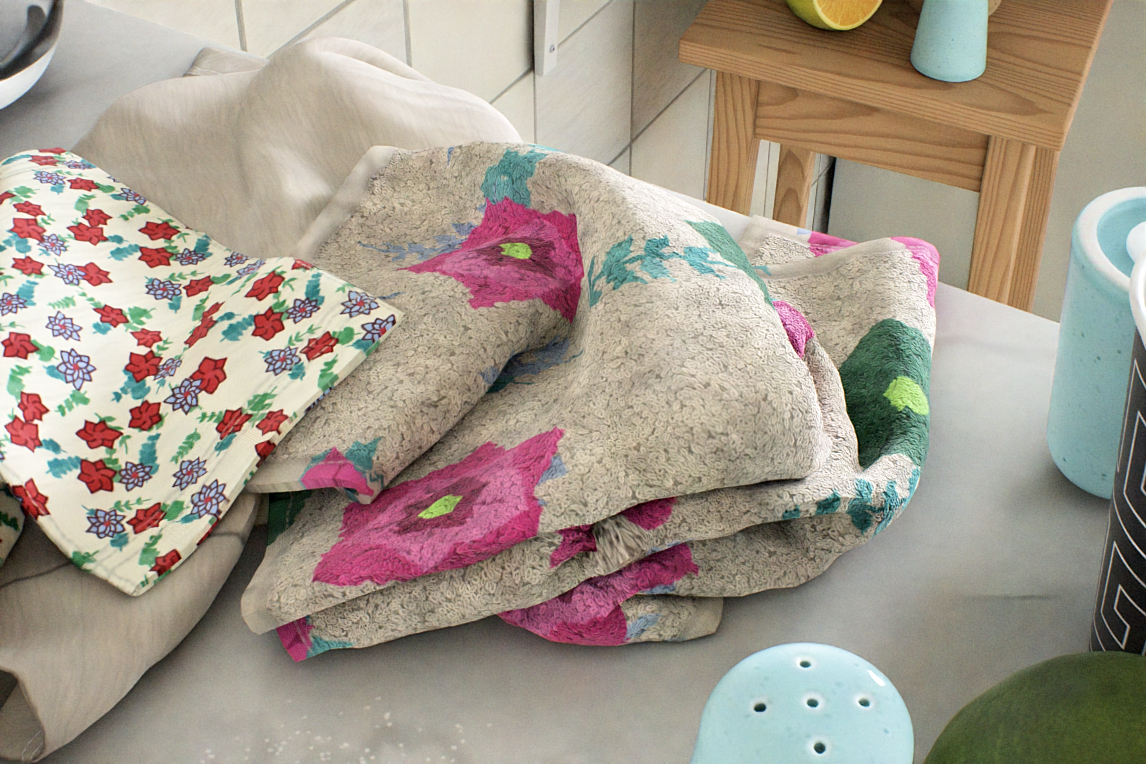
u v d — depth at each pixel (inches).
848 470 18.06
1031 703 13.39
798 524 17.84
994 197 49.35
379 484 17.55
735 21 50.21
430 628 16.71
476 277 19.32
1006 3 51.34
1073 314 17.35
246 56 25.77
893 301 20.24
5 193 21.03
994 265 50.72
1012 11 50.97
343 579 16.12
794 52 48.89
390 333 18.81
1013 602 17.59
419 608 16.55
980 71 47.87
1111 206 17.51
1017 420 19.70
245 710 16.52
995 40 49.62
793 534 17.80
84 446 18.31
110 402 18.84
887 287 20.46
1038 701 13.36
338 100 22.45
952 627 17.34
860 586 17.78
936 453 19.29
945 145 49.33
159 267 20.80
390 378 18.32
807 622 17.41
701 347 17.09
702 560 17.17
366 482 17.29
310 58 23.07
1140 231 17.26
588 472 16.30
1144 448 14.54
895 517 17.75
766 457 16.71
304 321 19.06
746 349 17.09
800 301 20.85
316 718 16.46
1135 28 63.99
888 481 17.56
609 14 51.25
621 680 16.84
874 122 49.84
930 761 13.93
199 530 17.36
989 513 18.57
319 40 23.62
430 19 42.38
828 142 50.93
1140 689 13.21
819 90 48.50
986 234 50.21
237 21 35.71
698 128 60.70
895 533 18.35
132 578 16.91
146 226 21.43
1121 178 68.13
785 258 21.75
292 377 18.45
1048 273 72.71
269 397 18.30
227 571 17.41
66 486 17.79
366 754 16.14
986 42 47.64
